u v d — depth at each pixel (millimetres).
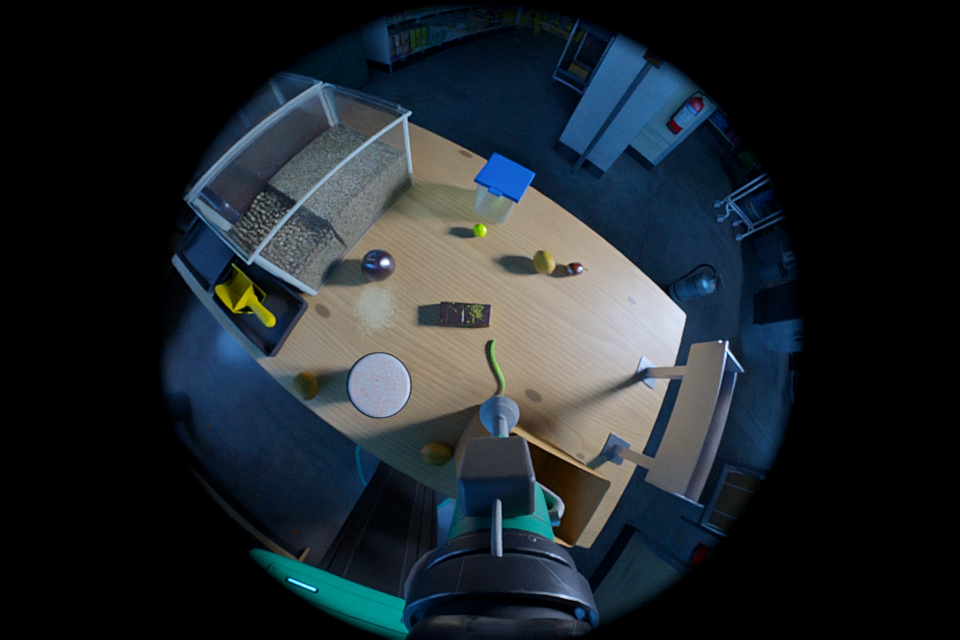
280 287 398
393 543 451
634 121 1139
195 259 359
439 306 456
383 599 172
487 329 465
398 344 429
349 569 316
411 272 458
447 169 520
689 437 279
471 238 495
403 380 281
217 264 372
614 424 479
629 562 1011
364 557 367
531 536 64
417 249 469
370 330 424
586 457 454
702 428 266
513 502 77
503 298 483
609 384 494
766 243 2067
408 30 1342
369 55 1443
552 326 492
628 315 538
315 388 360
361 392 268
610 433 474
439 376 432
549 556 58
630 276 562
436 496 774
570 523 270
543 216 542
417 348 434
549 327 490
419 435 406
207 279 361
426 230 480
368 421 393
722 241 2093
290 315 394
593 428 468
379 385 273
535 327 484
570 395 472
